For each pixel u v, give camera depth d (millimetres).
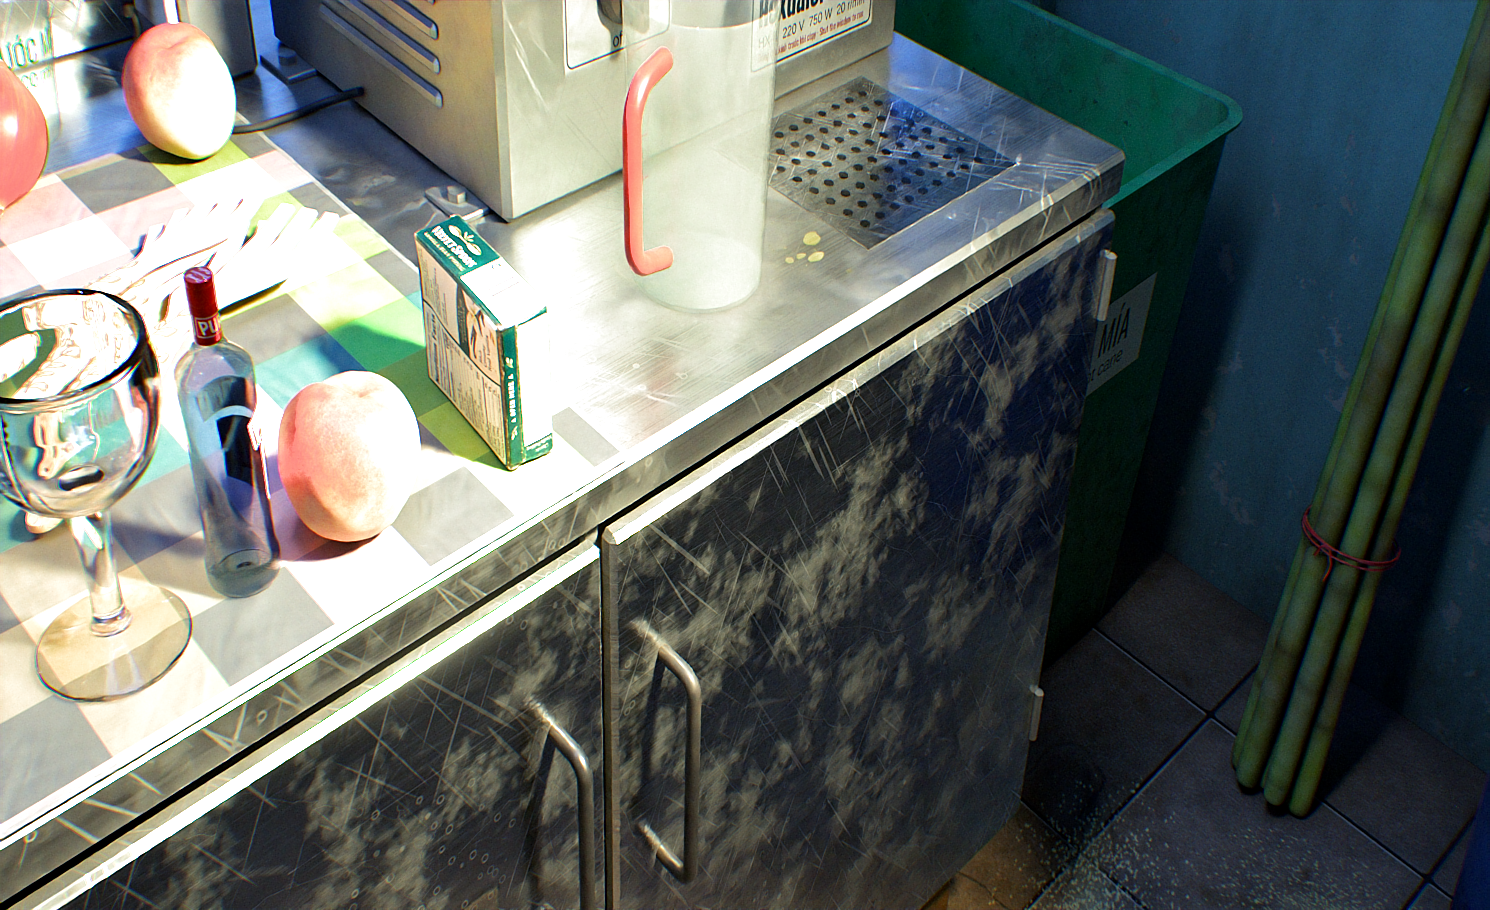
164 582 856
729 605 1090
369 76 1241
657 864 1146
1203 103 1834
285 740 835
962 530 1310
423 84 1173
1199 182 1789
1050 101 1997
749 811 1219
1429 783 1961
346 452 840
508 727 958
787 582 1135
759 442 1049
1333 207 1892
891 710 1336
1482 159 1561
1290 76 1883
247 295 1030
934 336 1160
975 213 1205
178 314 1000
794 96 1338
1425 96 1770
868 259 1148
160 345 976
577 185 1187
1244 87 1932
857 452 1140
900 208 1203
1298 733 1836
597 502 954
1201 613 2165
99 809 765
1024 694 1537
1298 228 1936
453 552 885
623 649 1016
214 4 1259
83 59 1307
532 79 1116
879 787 1374
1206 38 1951
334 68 1283
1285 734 1846
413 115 1206
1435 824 1914
